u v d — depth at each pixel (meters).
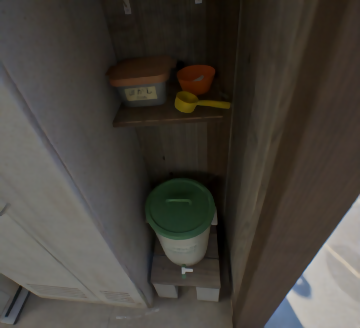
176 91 0.718
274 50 0.361
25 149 0.396
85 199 0.519
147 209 0.878
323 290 1.070
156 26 0.668
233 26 0.641
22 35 0.344
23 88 0.343
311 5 0.243
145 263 1.019
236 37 0.659
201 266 1.009
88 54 0.552
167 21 0.655
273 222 0.389
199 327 1.039
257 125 0.484
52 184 0.459
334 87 0.219
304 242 0.419
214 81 0.729
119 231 0.716
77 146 0.488
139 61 0.658
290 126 0.298
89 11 0.565
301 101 0.264
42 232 0.622
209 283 0.954
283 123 0.336
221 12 0.621
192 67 0.716
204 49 0.691
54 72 0.418
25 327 1.146
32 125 0.361
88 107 0.543
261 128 0.453
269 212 0.405
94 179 0.560
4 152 0.408
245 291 0.674
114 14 0.659
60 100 0.434
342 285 1.073
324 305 1.028
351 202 0.329
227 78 0.745
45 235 0.634
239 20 0.637
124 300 1.002
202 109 0.618
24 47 0.348
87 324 1.115
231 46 0.677
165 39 0.689
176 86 0.744
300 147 0.274
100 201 0.589
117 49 0.727
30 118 0.358
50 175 0.439
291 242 0.424
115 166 0.701
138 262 0.911
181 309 1.101
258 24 0.450
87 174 0.527
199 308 1.093
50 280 0.934
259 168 0.479
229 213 1.044
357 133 0.250
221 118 0.584
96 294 0.997
